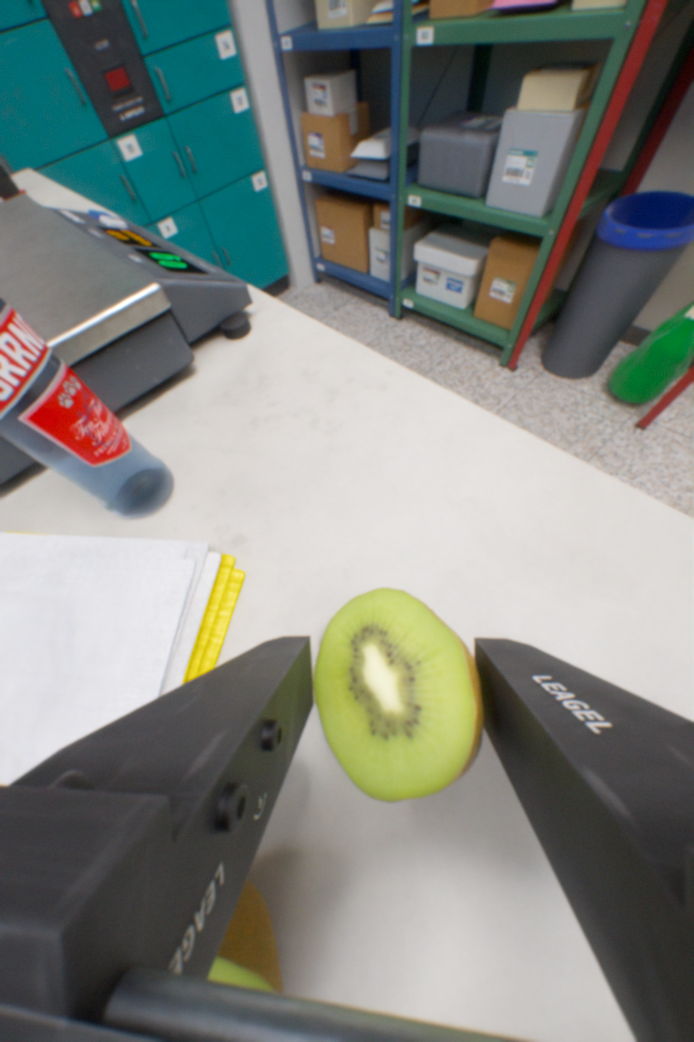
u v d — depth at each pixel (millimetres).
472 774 107
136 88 1140
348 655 104
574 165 888
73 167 1155
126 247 244
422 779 75
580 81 821
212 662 134
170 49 1137
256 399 209
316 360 220
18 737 124
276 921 97
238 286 234
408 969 89
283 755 77
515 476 157
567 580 131
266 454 186
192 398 219
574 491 149
